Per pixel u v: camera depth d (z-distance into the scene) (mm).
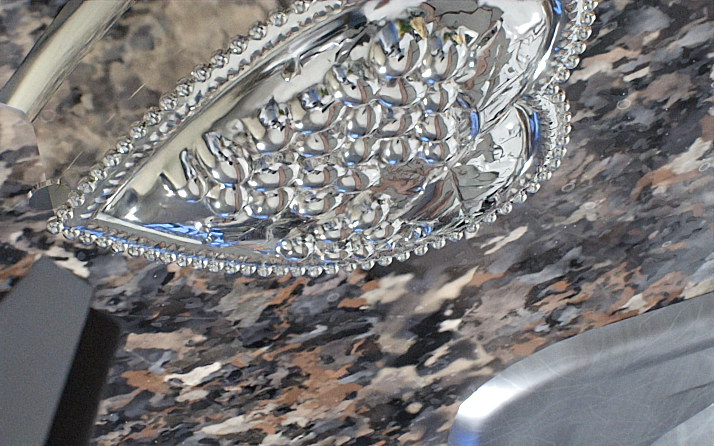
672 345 234
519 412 236
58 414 52
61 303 56
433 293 198
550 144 141
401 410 229
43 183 127
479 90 123
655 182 191
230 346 192
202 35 116
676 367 248
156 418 203
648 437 277
